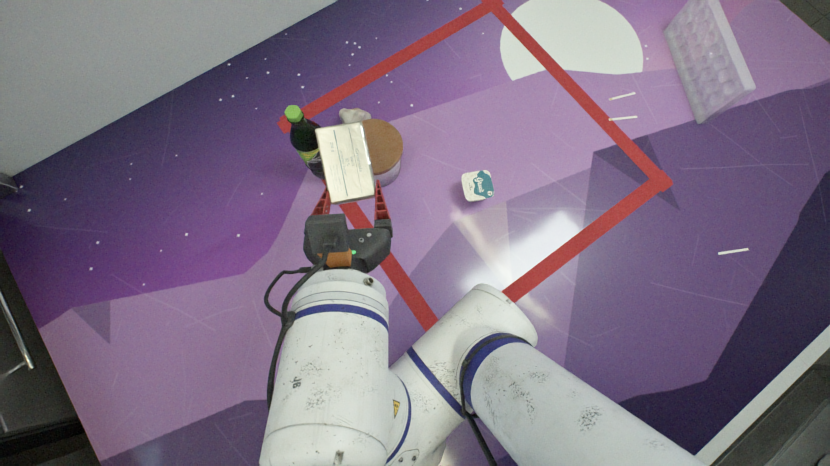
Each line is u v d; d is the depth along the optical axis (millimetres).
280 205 803
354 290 349
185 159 825
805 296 780
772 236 813
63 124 782
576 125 871
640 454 211
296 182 818
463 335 392
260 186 813
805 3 1882
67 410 766
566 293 770
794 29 958
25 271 755
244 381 712
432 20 938
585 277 779
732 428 714
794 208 831
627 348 745
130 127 842
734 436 711
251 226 790
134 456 675
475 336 380
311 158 701
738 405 722
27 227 778
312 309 333
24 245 768
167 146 832
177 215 792
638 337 751
